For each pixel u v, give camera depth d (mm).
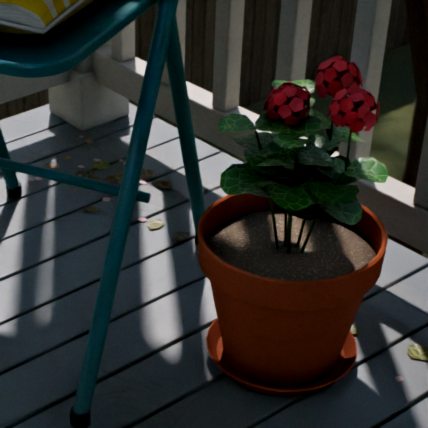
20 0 1066
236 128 1176
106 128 1955
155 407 1301
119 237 1245
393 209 1425
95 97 1924
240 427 1266
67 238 1636
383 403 1296
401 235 1431
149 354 1393
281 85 1192
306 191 1183
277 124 1174
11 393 1330
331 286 1183
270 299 1198
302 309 1199
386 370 1348
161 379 1346
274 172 1219
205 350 1393
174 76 1353
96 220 1679
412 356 1367
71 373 1359
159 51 1226
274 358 1279
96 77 1902
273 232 1317
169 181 1780
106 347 1403
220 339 1403
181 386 1333
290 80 1506
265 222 1340
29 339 1423
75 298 1501
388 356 1372
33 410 1302
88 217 1688
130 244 1618
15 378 1354
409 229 1415
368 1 1340
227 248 1293
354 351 1351
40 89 1882
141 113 1233
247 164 1236
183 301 1487
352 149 1455
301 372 1296
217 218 1338
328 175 1204
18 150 1891
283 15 1470
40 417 1291
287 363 1282
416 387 1319
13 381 1349
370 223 1298
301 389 1289
